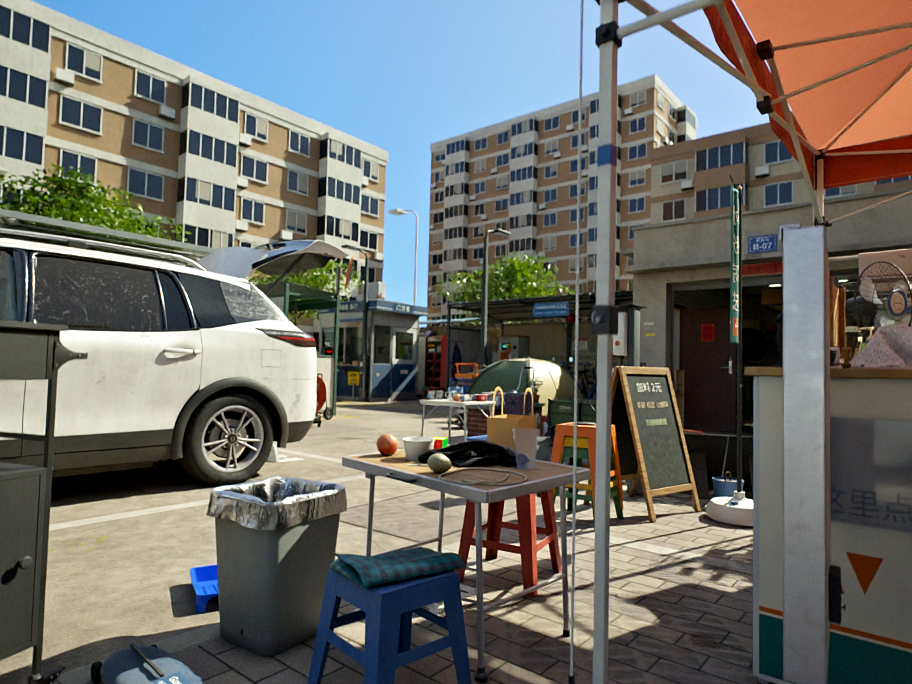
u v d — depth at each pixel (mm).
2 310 10942
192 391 3966
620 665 1731
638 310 4725
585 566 2614
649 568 2608
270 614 1724
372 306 15093
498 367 10105
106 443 3554
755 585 1641
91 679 1580
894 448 1453
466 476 1775
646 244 8507
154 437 3770
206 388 4030
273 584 1722
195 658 1711
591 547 2902
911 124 3170
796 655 1081
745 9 2189
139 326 5073
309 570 1832
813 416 1085
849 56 2594
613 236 1197
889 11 2344
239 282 4534
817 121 3152
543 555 2756
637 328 4706
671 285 8462
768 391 1639
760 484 1640
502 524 2666
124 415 3645
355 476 4648
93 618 1961
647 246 8496
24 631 1445
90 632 1859
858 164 3398
